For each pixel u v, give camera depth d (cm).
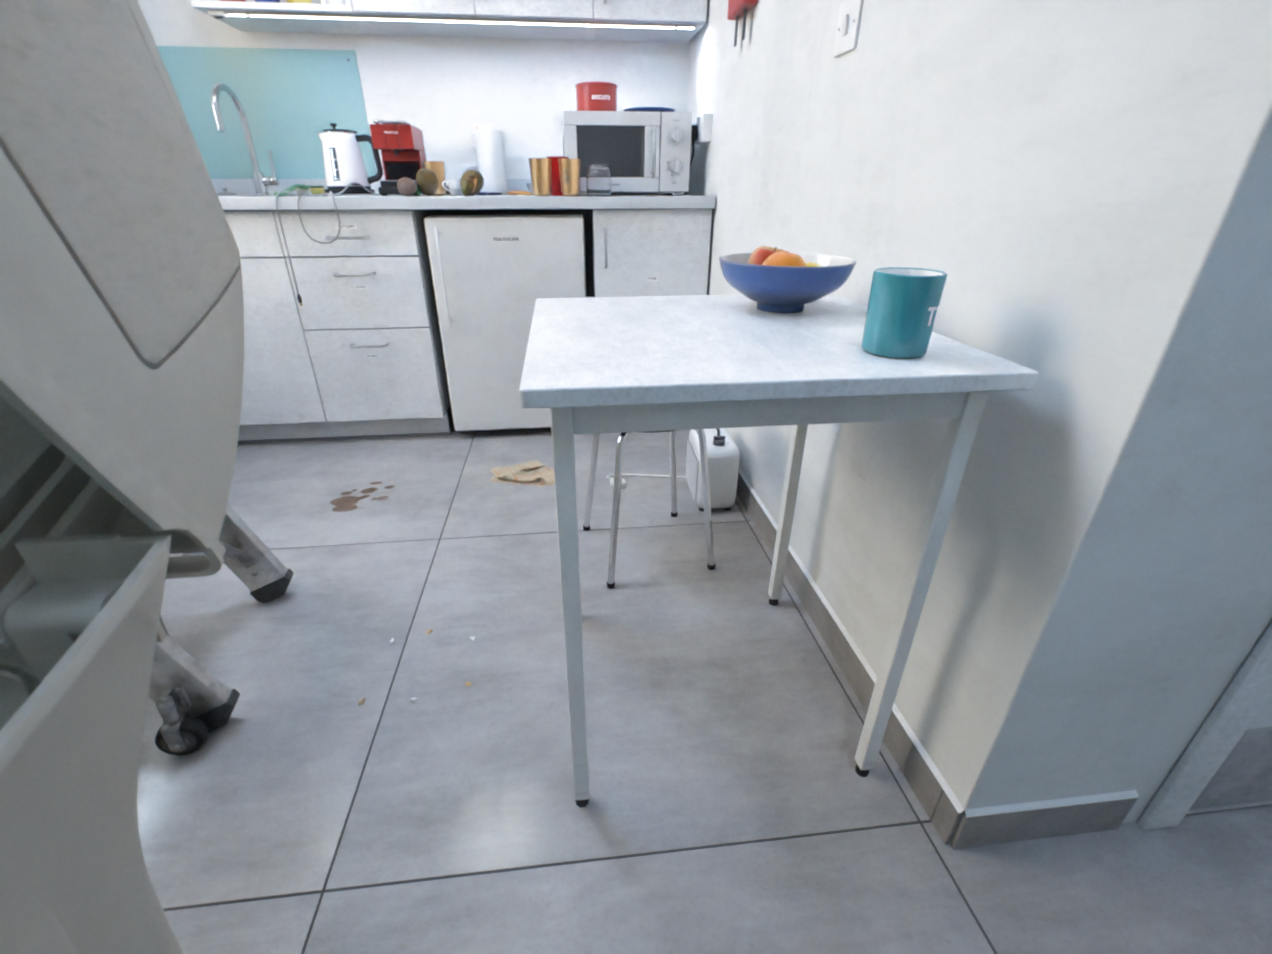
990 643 77.4
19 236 18.5
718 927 78.3
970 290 77.9
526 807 93.4
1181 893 82.1
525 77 225.3
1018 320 70.0
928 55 84.2
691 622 133.3
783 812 92.7
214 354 29.9
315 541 163.9
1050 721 76.9
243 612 136.4
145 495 23.0
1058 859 86.2
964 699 83.2
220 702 103.9
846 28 105.2
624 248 204.0
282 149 226.7
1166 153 52.1
